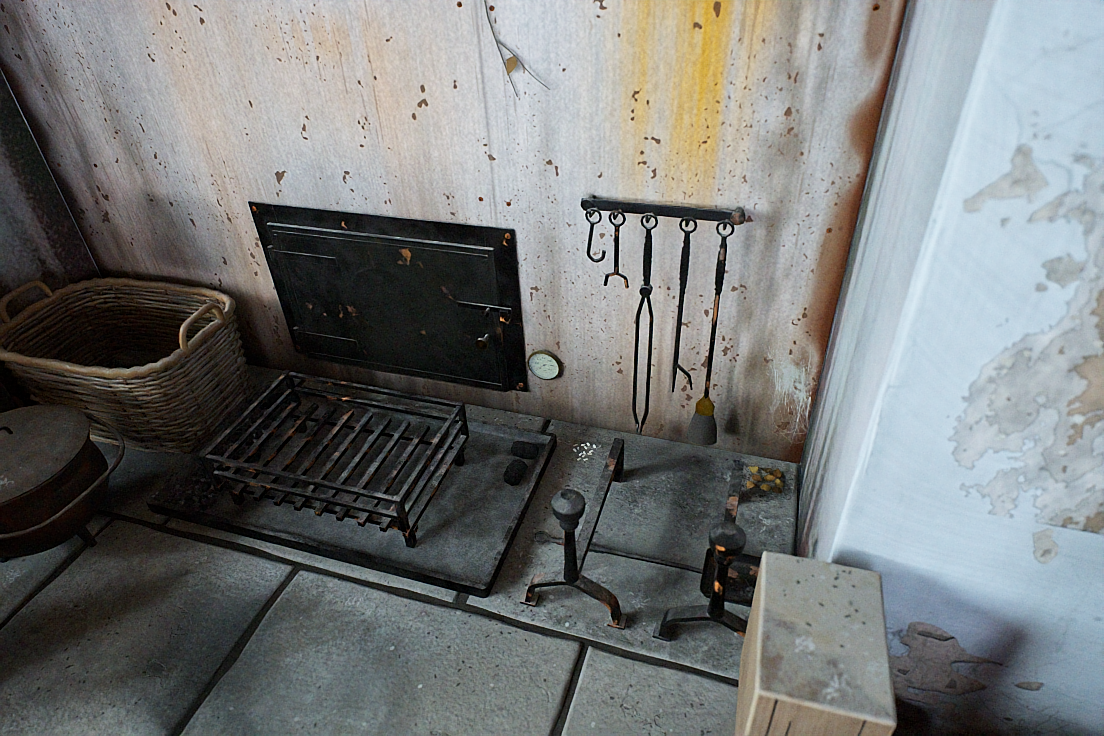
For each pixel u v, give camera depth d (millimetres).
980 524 838
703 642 1237
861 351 952
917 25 914
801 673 783
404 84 1332
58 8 1475
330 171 1501
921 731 1092
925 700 1062
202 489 1560
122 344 2048
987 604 909
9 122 1660
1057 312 667
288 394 1659
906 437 800
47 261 1798
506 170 1371
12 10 1514
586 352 1572
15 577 1418
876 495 861
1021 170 607
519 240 1455
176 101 1520
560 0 1159
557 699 1167
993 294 676
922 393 761
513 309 1558
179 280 1855
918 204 724
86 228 1849
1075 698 959
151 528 1512
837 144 1156
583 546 1278
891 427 798
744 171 1229
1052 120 579
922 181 735
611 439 1665
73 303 1834
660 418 1617
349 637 1276
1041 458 761
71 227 1846
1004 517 822
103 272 1933
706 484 1536
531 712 1151
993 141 601
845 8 1043
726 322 1416
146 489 1602
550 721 1138
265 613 1330
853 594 861
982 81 580
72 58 1539
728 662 1204
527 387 1690
